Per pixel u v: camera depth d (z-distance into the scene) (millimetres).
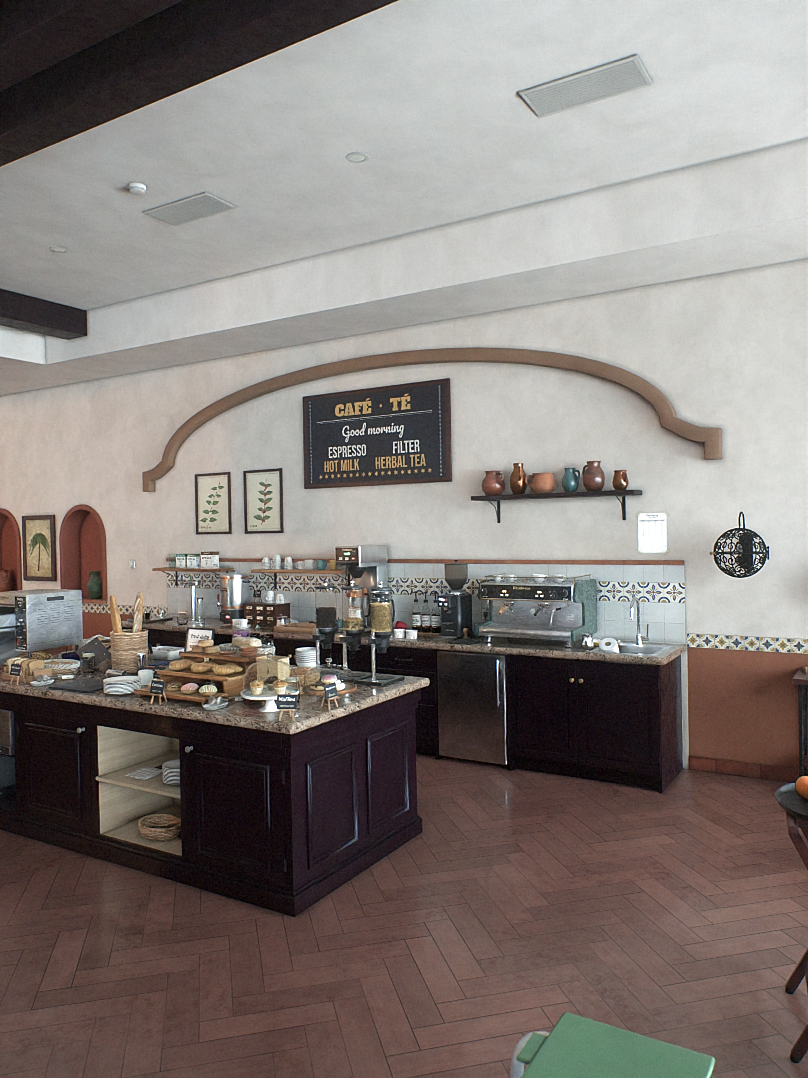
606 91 4122
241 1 3181
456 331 6861
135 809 4785
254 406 8049
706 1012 2995
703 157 4921
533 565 6536
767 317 5607
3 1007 3114
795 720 5574
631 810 5115
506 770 6001
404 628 7018
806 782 2914
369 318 6810
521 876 4186
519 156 4860
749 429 5683
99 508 9299
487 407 6728
